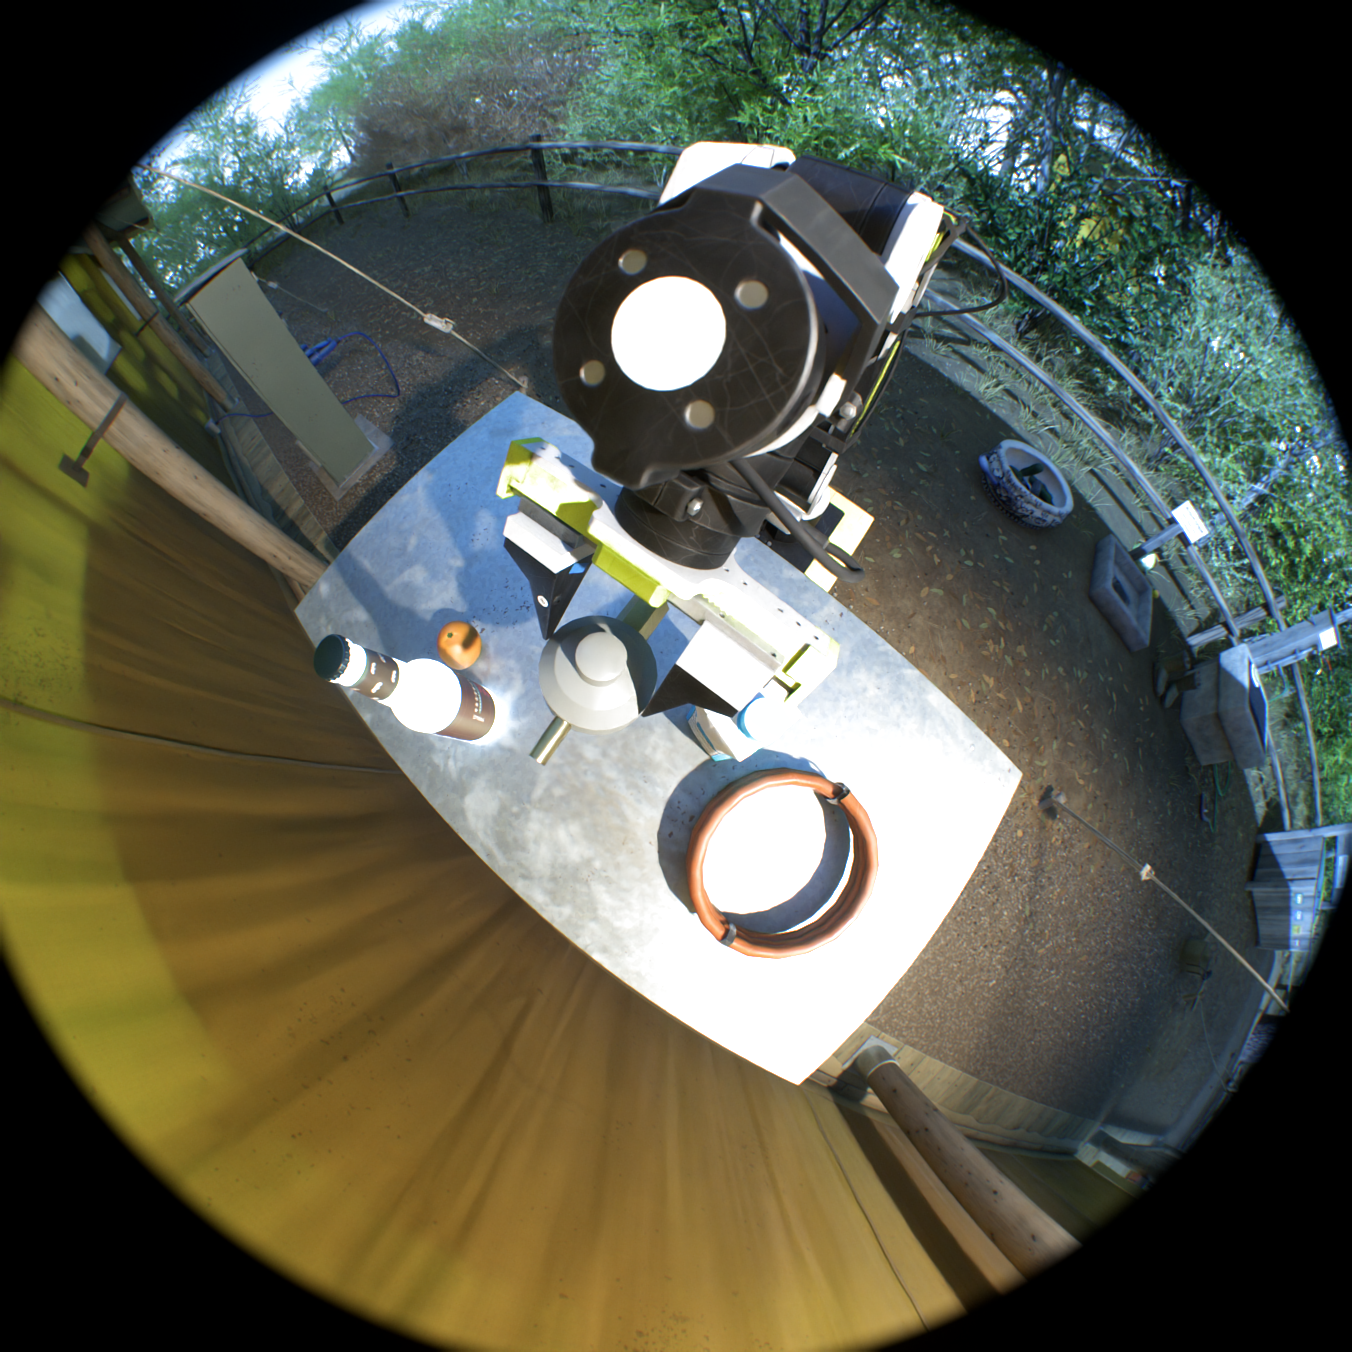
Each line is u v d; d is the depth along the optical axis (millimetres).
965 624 1267
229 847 351
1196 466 722
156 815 258
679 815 408
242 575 968
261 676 746
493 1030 479
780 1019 347
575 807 410
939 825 398
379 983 401
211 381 1453
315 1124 146
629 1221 219
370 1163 145
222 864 319
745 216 53
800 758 421
